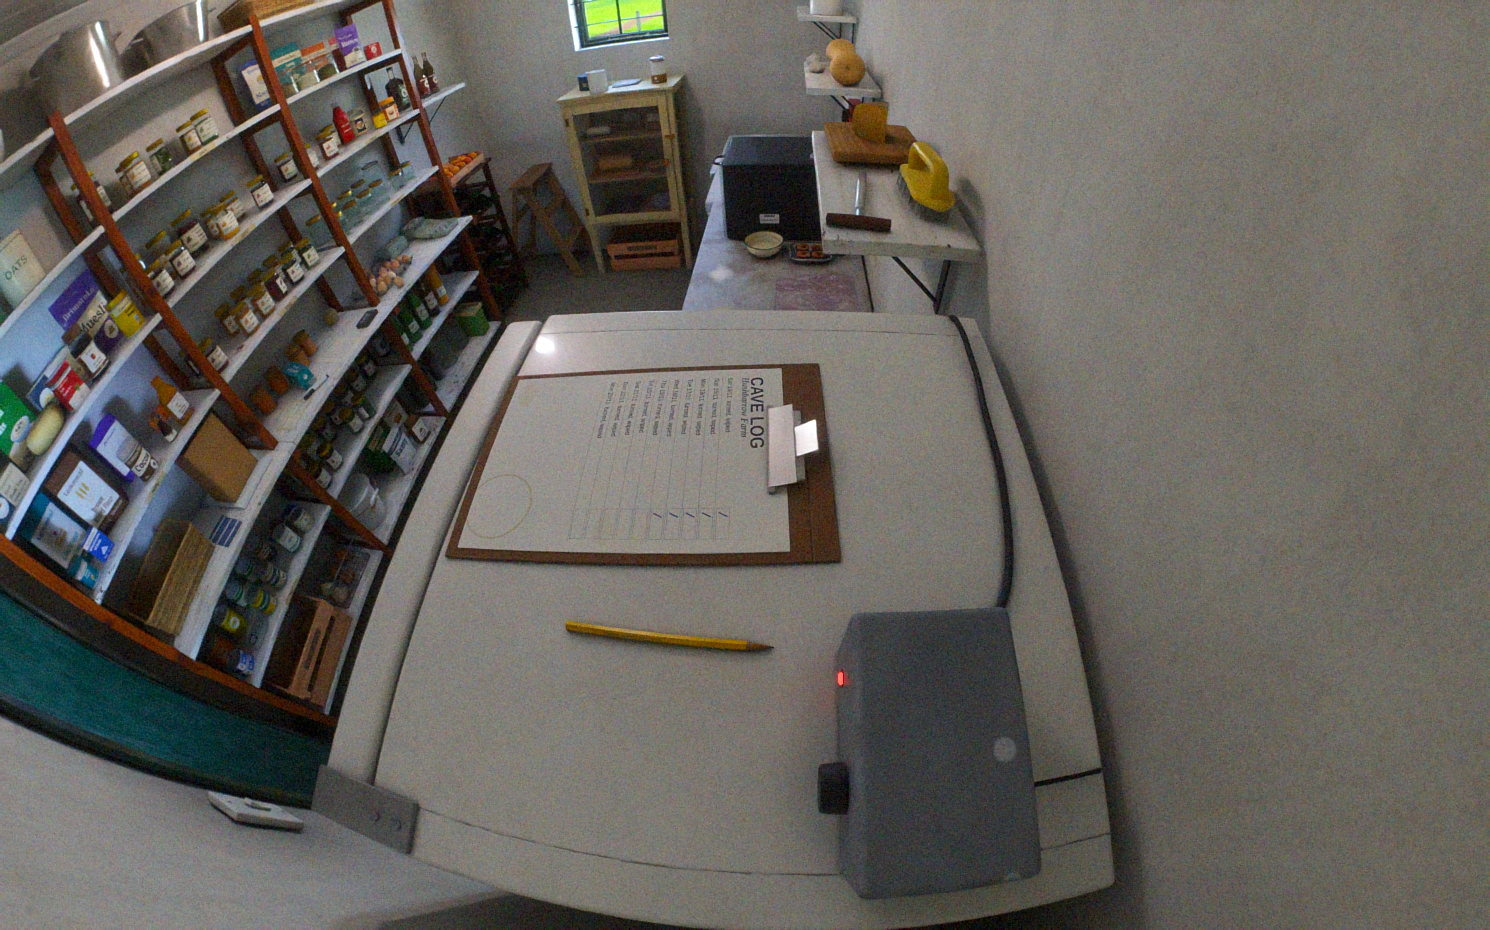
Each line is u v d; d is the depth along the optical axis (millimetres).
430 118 2157
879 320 582
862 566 385
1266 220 181
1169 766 234
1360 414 134
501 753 284
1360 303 129
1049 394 461
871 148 774
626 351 549
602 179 2775
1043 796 265
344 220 1663
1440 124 64
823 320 581
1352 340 136
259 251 1259
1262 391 199
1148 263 295
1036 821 195
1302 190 152
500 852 238
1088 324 385
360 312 1701
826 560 385
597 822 261
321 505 1481
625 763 288
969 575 377
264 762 898
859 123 797
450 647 331
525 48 2316
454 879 406
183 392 965
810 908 229
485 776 272
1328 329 151
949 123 714
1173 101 234
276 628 1154
